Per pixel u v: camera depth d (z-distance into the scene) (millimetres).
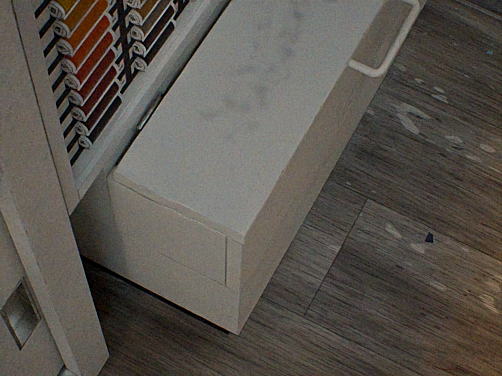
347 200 1287
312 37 976
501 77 1381
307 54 966
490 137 1335
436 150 1323
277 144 919
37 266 786
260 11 989
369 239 1262
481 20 1426
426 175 1306
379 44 1104
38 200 727
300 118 933
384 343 1199
